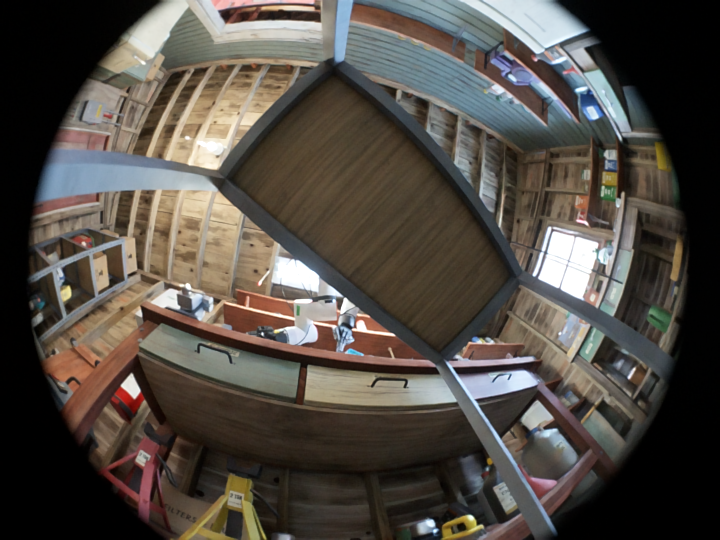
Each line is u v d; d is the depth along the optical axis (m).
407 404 0.525
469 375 0.702
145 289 1.462
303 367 0.607
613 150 0.724
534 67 0.619
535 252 1.933
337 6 0.156
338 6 0.156
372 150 0.459
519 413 0.694
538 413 0.857
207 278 1.841
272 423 0.470
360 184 0.481
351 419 0.490
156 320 0.498
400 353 1.605
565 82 0.641
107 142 0.894
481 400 0.586
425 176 0.491
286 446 0.517
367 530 0.426
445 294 0.600
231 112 1.655
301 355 0.592
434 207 0.518
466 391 0.493
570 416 0.448
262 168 0.438
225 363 0.483
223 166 0.391
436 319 0.623
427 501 0.583
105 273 0.969
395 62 1.413
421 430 0.561
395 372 0.658
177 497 0.182
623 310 0.730
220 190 0.407
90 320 0.721
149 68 0.700
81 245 0.691
